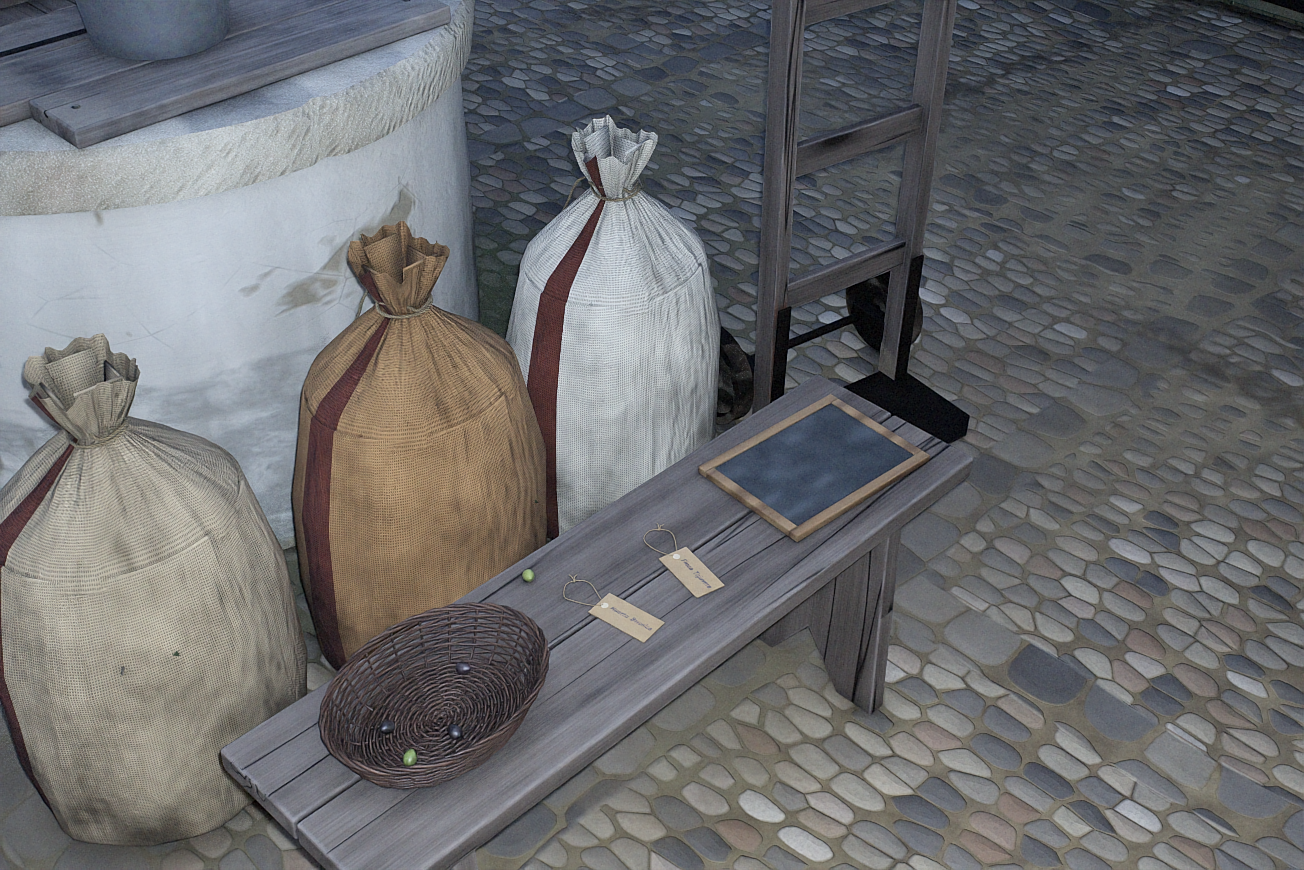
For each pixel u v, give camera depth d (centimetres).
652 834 223.6
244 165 225.0
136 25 227.5
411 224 260.3
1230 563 273.9
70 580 187.8
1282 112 423.3
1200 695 248.2
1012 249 360.5
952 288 346.0
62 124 214.7
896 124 278.9
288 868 217.4
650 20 464.8
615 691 185.3
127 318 233.8
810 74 436.4
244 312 241.5
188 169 220.8
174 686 199.2
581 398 247.5
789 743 238.0
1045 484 290.6
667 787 230.5
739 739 238.4
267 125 224.4
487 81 427.5
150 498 191.7
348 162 240.5
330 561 224.1
